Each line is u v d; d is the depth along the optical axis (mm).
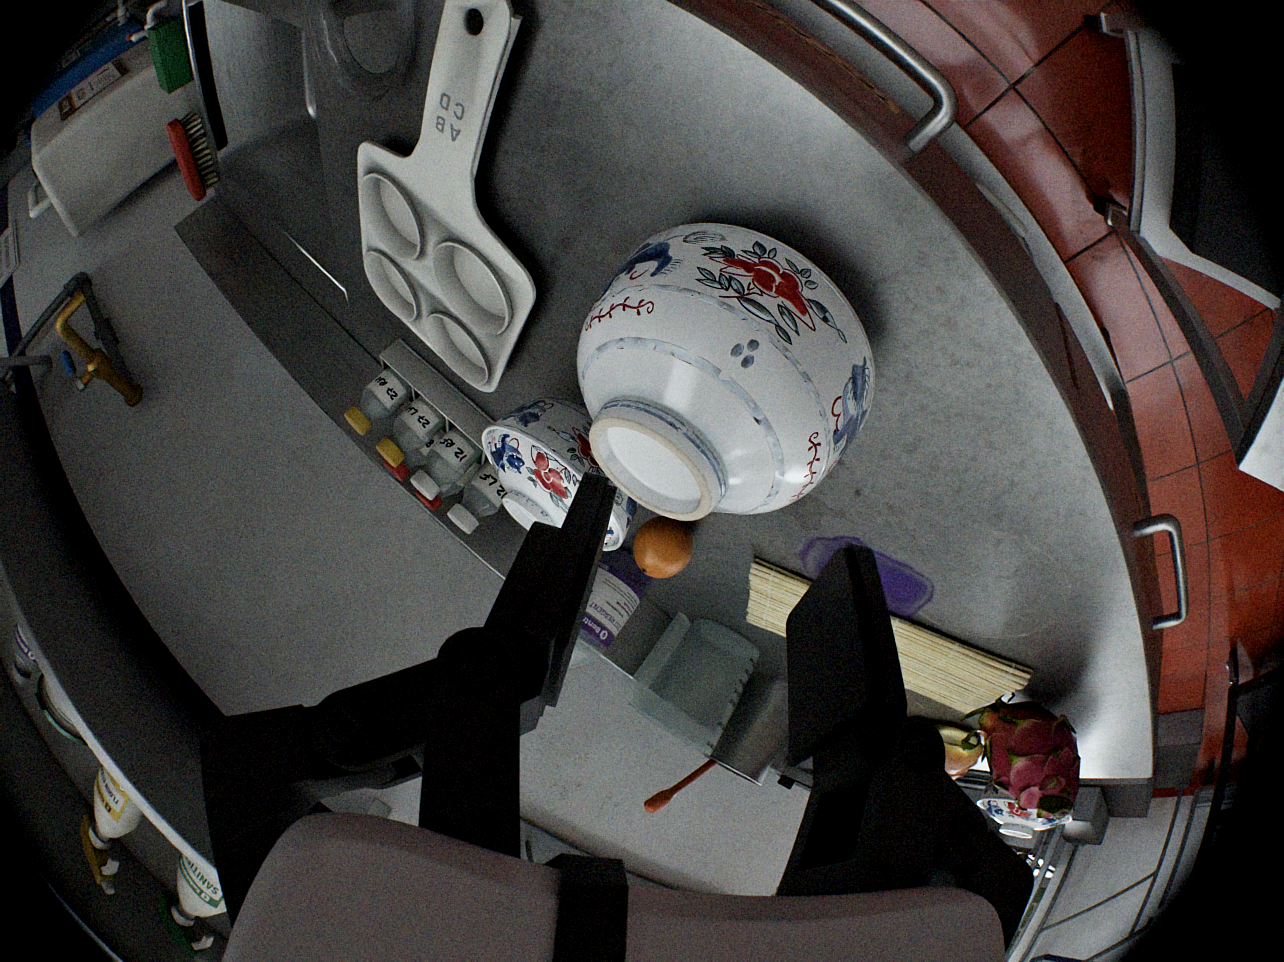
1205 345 165
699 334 124
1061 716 197
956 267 116
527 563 80
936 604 246
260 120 418
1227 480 398
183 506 420
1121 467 187
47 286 334
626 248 200
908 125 171
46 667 160
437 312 320
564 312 263
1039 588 177
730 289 123
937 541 210
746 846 550
